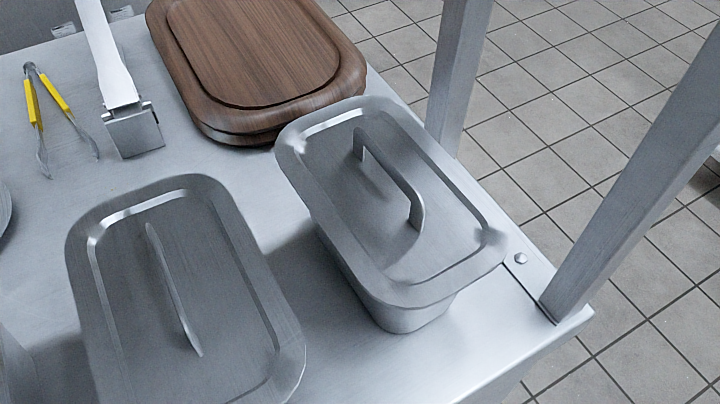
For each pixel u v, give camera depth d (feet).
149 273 1.019
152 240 0.944
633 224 0.946
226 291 0.998
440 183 1.167
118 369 0.890
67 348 1.249
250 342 0.936
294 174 1.160
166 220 1.096
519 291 1.359
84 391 1.188
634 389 4.048
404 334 1.283
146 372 0.901
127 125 1.536
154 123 1.575
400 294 0.984
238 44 1.833
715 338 4.310
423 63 6.460
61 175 1.578
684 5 7.352
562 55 6.599
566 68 6.442
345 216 1.108
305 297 1.341
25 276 1.366
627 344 4.273
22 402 1.025
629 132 5.775
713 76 0.708
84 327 0.935
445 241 1.073
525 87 6.212
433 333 1.286
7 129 1.695
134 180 1.570
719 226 5.009
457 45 1.202
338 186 1.158
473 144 5.630
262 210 1.508
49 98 1.787
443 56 1.270
